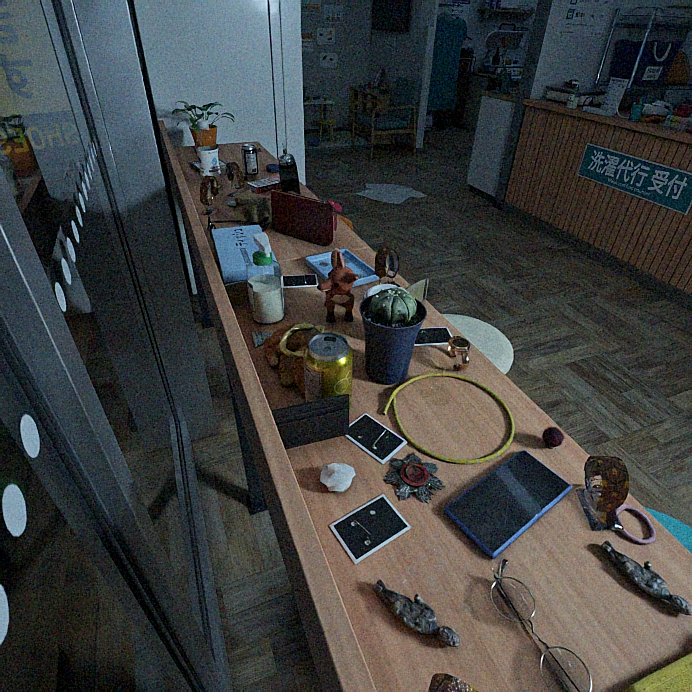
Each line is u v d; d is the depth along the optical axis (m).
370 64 6.165
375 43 5.917
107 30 0.956
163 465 1.645
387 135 5.904
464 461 0.566
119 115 1.053
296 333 0.694
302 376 0.649
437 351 0.762
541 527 0.499
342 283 0.737
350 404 0.620
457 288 2.777
